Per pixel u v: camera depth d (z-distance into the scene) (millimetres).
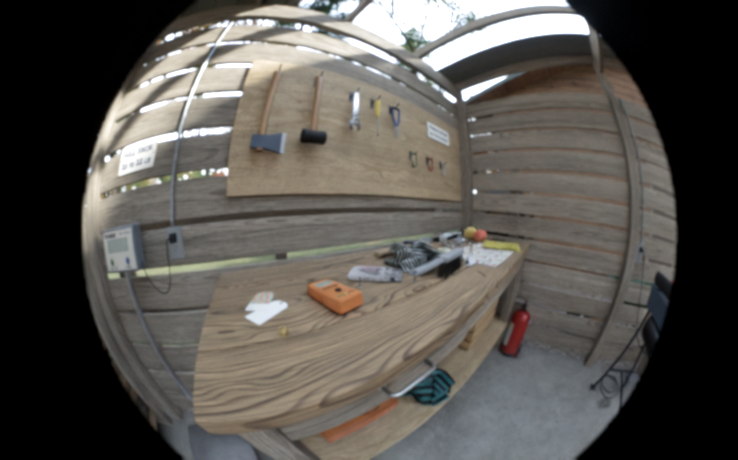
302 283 479
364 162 807
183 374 314
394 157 911
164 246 339
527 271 1080
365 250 894
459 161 1324
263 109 496
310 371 190
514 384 704
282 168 594
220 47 262
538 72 1403
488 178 1278
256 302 345
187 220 495
